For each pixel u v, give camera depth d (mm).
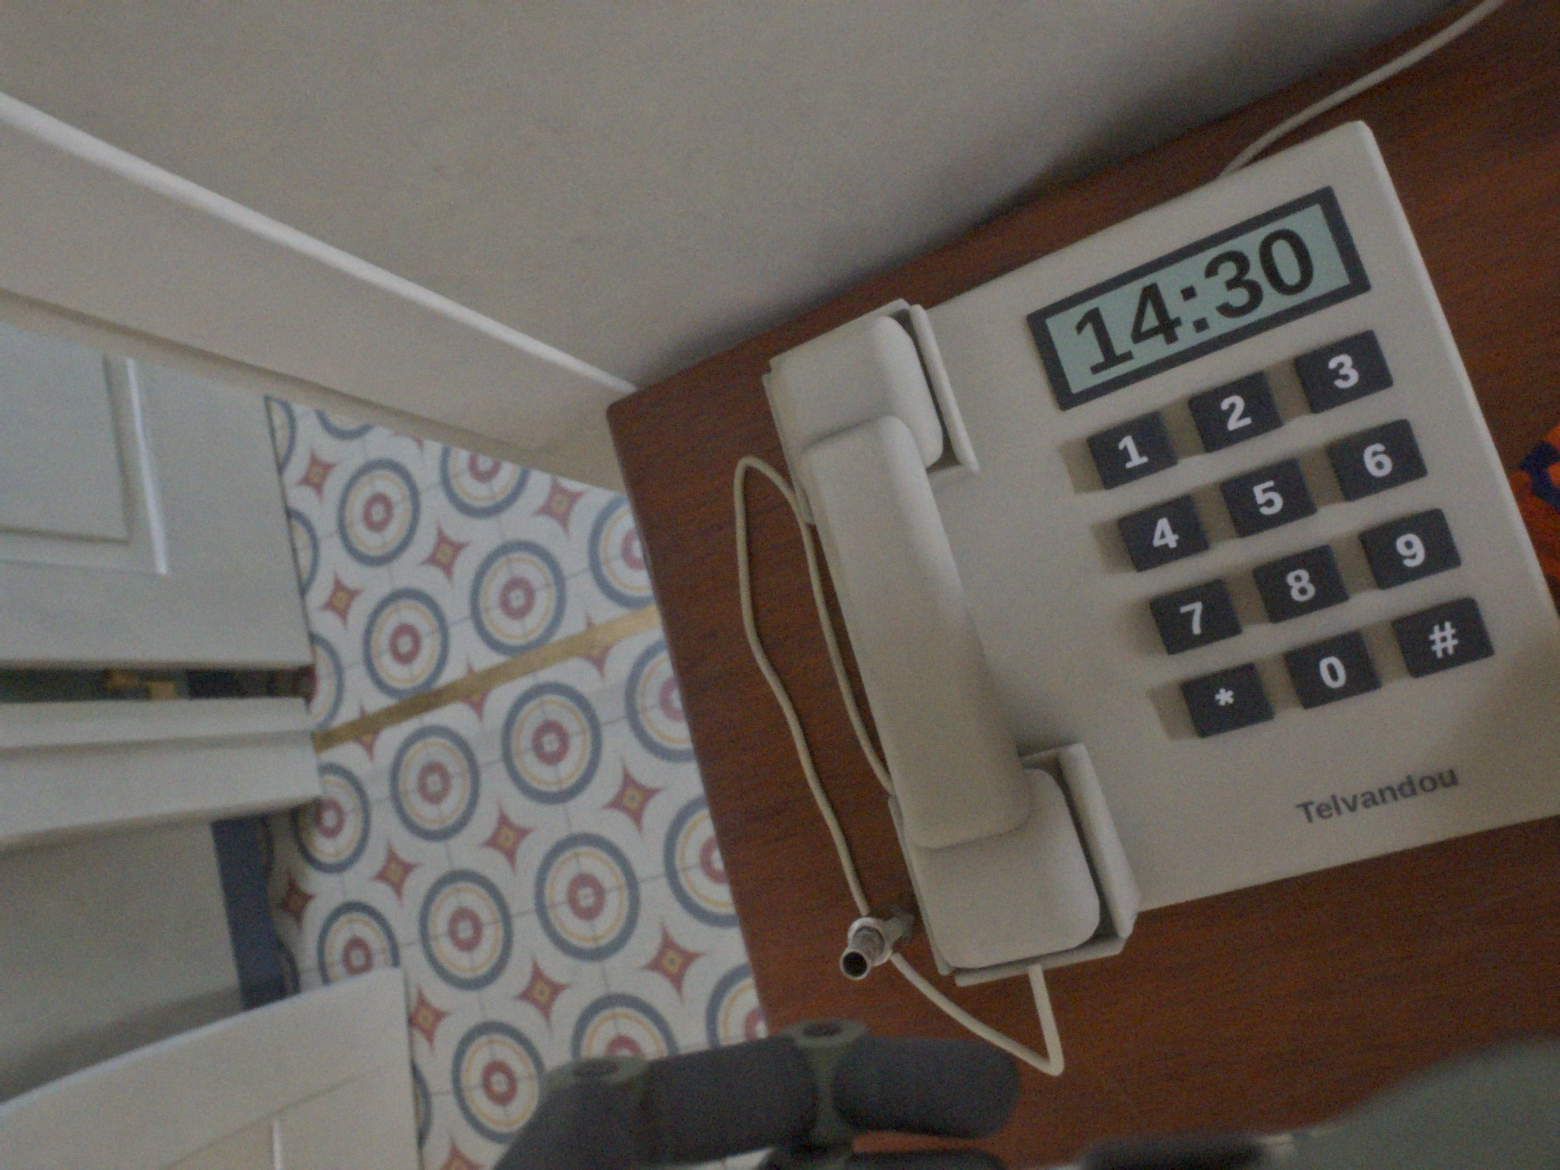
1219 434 304
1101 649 325
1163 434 309
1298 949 332
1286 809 312
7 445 1231
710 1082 155
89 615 1246
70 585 1237
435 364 392
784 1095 157
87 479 1308
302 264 311
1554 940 305
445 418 438
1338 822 307
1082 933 273
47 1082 1226
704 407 434
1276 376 301
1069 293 318
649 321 422
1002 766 274
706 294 414
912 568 286
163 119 251
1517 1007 308
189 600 1381
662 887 1288
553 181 320
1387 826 303
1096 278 315
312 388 390
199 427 1490
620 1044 1293
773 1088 157
